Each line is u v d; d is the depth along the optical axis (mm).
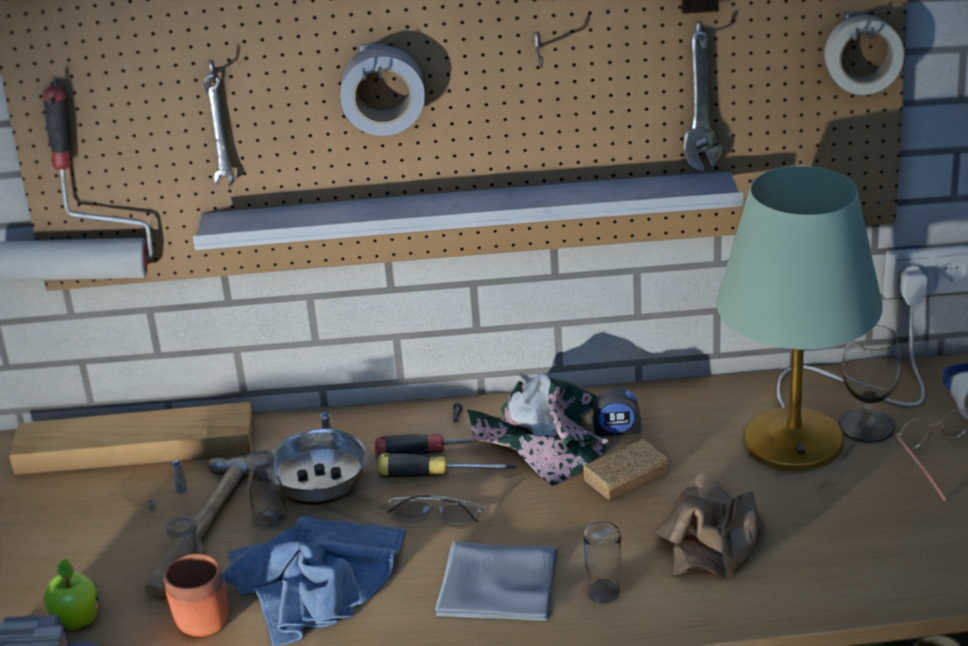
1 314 2472
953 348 2595
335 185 2365
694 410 2511
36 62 2239
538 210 2292
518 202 2339
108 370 2534
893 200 2423
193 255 2411
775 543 2224
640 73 2299
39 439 2483
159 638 2132
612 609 2133
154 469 2464
